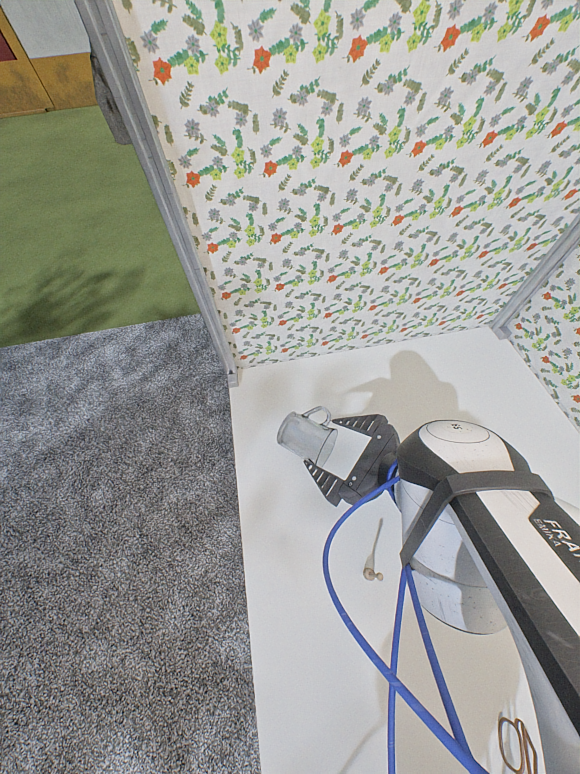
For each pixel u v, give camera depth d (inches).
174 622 45.25
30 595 47.96
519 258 28.08
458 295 31.02
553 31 15.03
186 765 37.53
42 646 44.46
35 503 55.68
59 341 77.44
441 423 10.80
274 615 22.68
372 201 20.82
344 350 35.83
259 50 13.76
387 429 18.80
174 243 19.58
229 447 59.78
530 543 6.40
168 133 15.69
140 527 52.61
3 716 40.66
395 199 21.00
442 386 32.64
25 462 60.10
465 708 19.61
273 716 19.83
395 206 21.44
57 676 42.59
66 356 74.60
